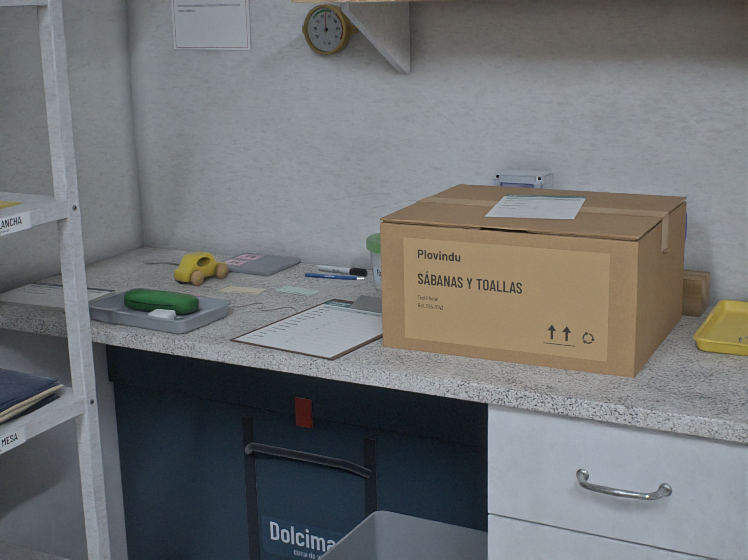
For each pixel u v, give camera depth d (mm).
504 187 2226
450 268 1928
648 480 1744
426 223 1933
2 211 1876
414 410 2383
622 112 2222
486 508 2366
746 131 2123
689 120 2166
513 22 2282
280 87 2567
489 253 1891
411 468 2429
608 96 2227
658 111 2189
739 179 2149
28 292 2414
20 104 2452
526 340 1899
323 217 2594
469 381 1836
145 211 2829
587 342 1853
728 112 2130
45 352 2577
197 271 2455
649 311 1891
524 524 1862
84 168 2644
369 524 2369
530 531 1860
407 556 2389
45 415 1966
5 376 2042
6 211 1875
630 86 2203
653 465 1734
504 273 1888
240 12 2567
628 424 1719
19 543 2563
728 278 2201
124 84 2737
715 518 1708
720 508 1701
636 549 1780
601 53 2214
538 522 1849
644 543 1771
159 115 2742
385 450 2449
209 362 2608
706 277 2168
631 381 1819
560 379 1835
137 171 2810
